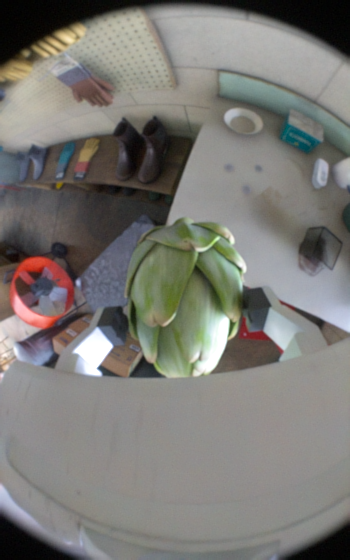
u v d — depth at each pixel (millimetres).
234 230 386
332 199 295
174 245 85
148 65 143
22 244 1675
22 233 1628
